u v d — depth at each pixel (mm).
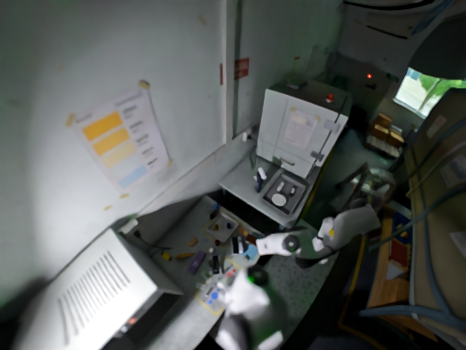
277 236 633
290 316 914
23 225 330
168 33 496
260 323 300
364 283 1497
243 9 692
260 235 1110
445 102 1207
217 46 711
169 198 940
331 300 1413
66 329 344
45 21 234
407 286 1047
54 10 236
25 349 328
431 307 652
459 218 726
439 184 988
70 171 439
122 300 450
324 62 2834
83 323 358
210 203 1270
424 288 717
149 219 905
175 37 527
